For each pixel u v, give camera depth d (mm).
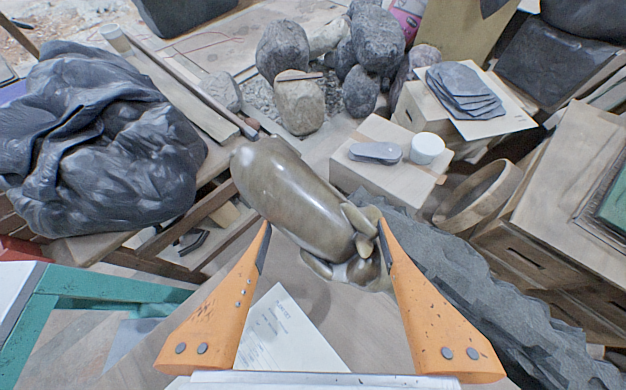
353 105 1485
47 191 482
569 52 994
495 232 816
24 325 276
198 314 110
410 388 80
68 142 510
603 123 841
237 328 109
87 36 2364
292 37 1445
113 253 622
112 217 534
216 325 105
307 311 267
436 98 1104
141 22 2566
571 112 875
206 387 84
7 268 284
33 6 2705
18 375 268
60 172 504
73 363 946
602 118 854
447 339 94
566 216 662
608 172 712
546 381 304
